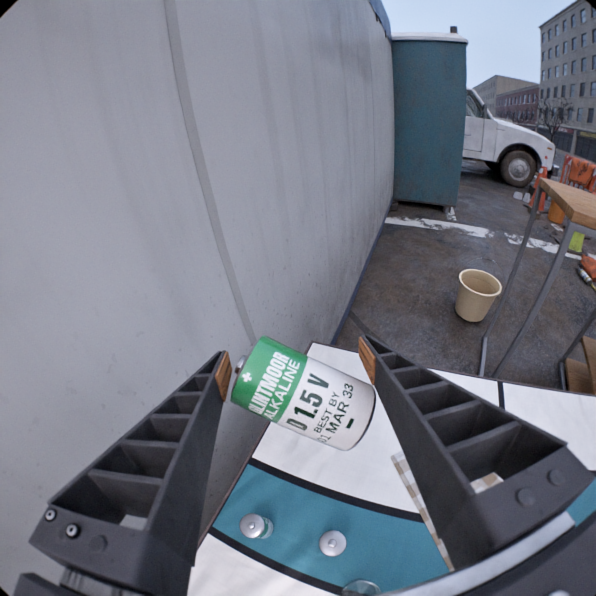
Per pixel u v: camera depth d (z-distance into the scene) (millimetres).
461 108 2076
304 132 611
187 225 351
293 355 105
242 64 342
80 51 128
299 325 832
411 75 2071
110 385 267
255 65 370
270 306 635
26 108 113
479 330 1408
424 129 2422
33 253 164
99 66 156
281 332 718
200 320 420
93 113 176
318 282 921
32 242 161
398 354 99
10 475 130
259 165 472
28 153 133
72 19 99
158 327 333
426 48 1792
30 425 164
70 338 213
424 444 59
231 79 335
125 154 230
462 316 1485
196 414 74
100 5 112
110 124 199
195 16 221
